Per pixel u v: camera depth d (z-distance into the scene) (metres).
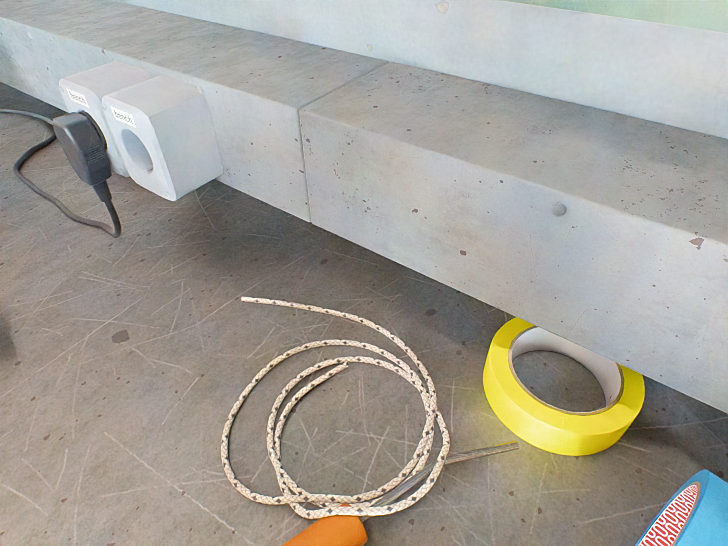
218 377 0.375
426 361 0.382
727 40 0.257
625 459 0.318
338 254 0.484
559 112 0.311
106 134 0.405
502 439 0.331
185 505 0.302
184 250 0.495
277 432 0.334
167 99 0.364
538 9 0.305
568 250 0.257
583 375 0.369
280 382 0.371
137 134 0.369
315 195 0.366
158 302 0.439
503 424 0.339
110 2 0.572
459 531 0.287
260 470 0.318
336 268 0.469
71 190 0.589
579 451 0.315
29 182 0.593
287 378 0.373
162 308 0.433
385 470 0.317
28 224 0.537
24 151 0.670
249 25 0.470
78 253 0.495
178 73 0.385
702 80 0.274
